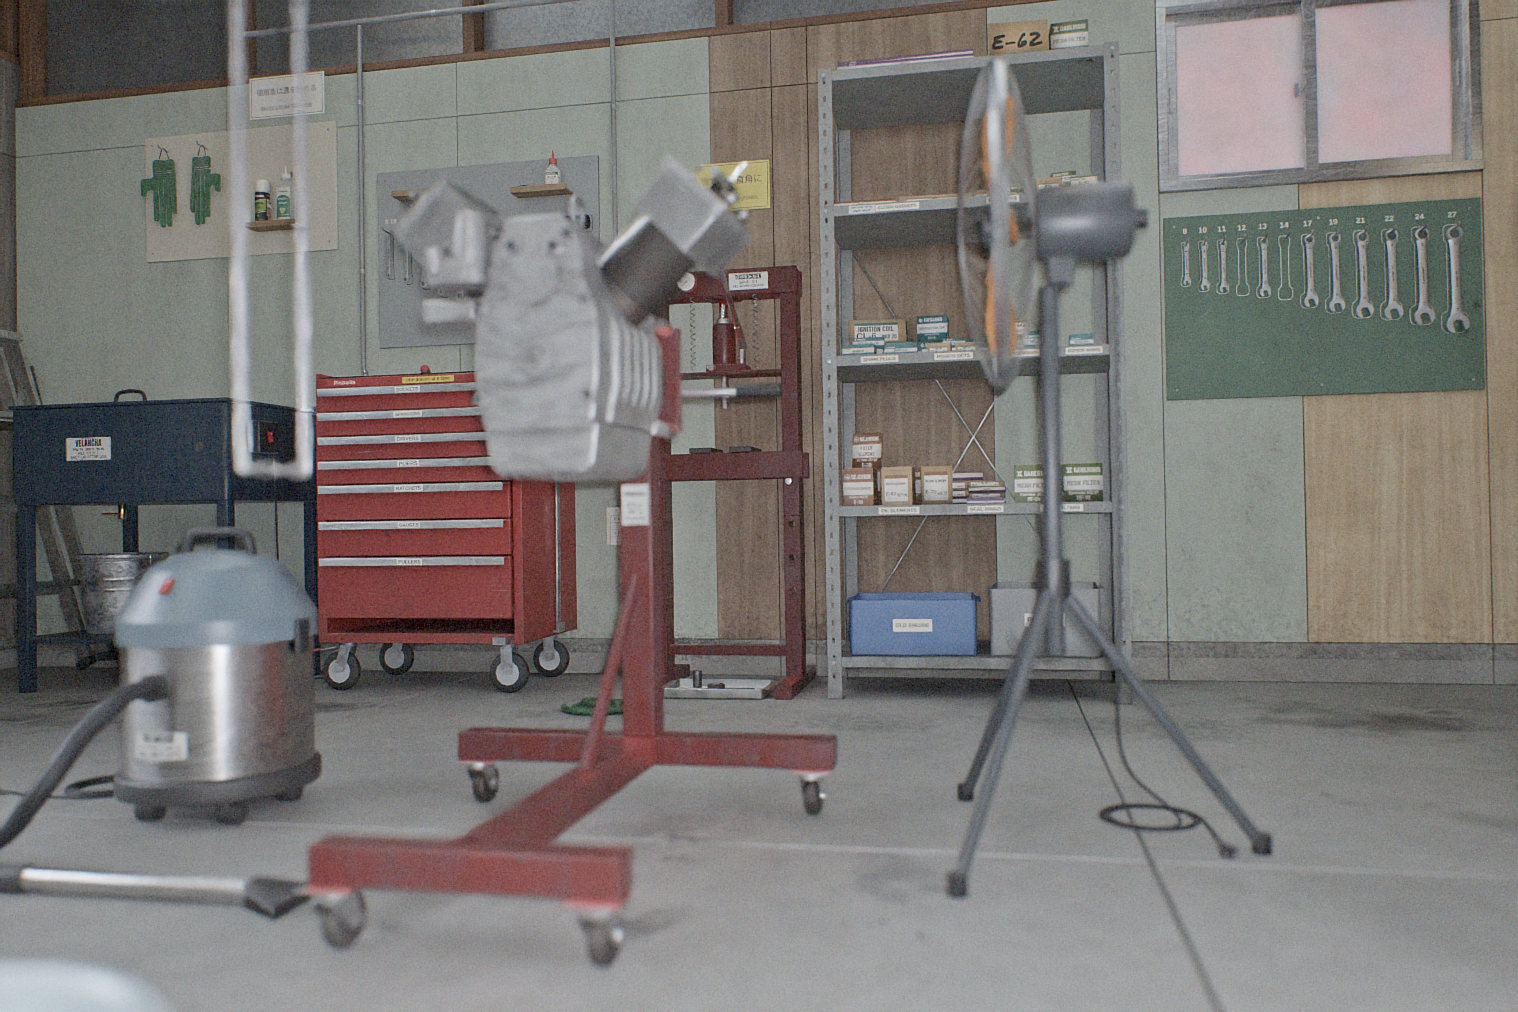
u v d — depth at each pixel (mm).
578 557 3806
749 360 3695
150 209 4132
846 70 3197
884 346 3198
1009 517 3525
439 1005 1214
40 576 4228
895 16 3608
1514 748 2402
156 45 4245
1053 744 2520
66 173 4219
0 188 4199
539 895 1301
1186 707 2963
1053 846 1753
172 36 4231
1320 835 1789
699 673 3356
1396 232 3282
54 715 3126
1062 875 1613
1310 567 3350
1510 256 3250
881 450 3339
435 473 3380
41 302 4237
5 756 2576
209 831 1918
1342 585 3332
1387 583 3308
